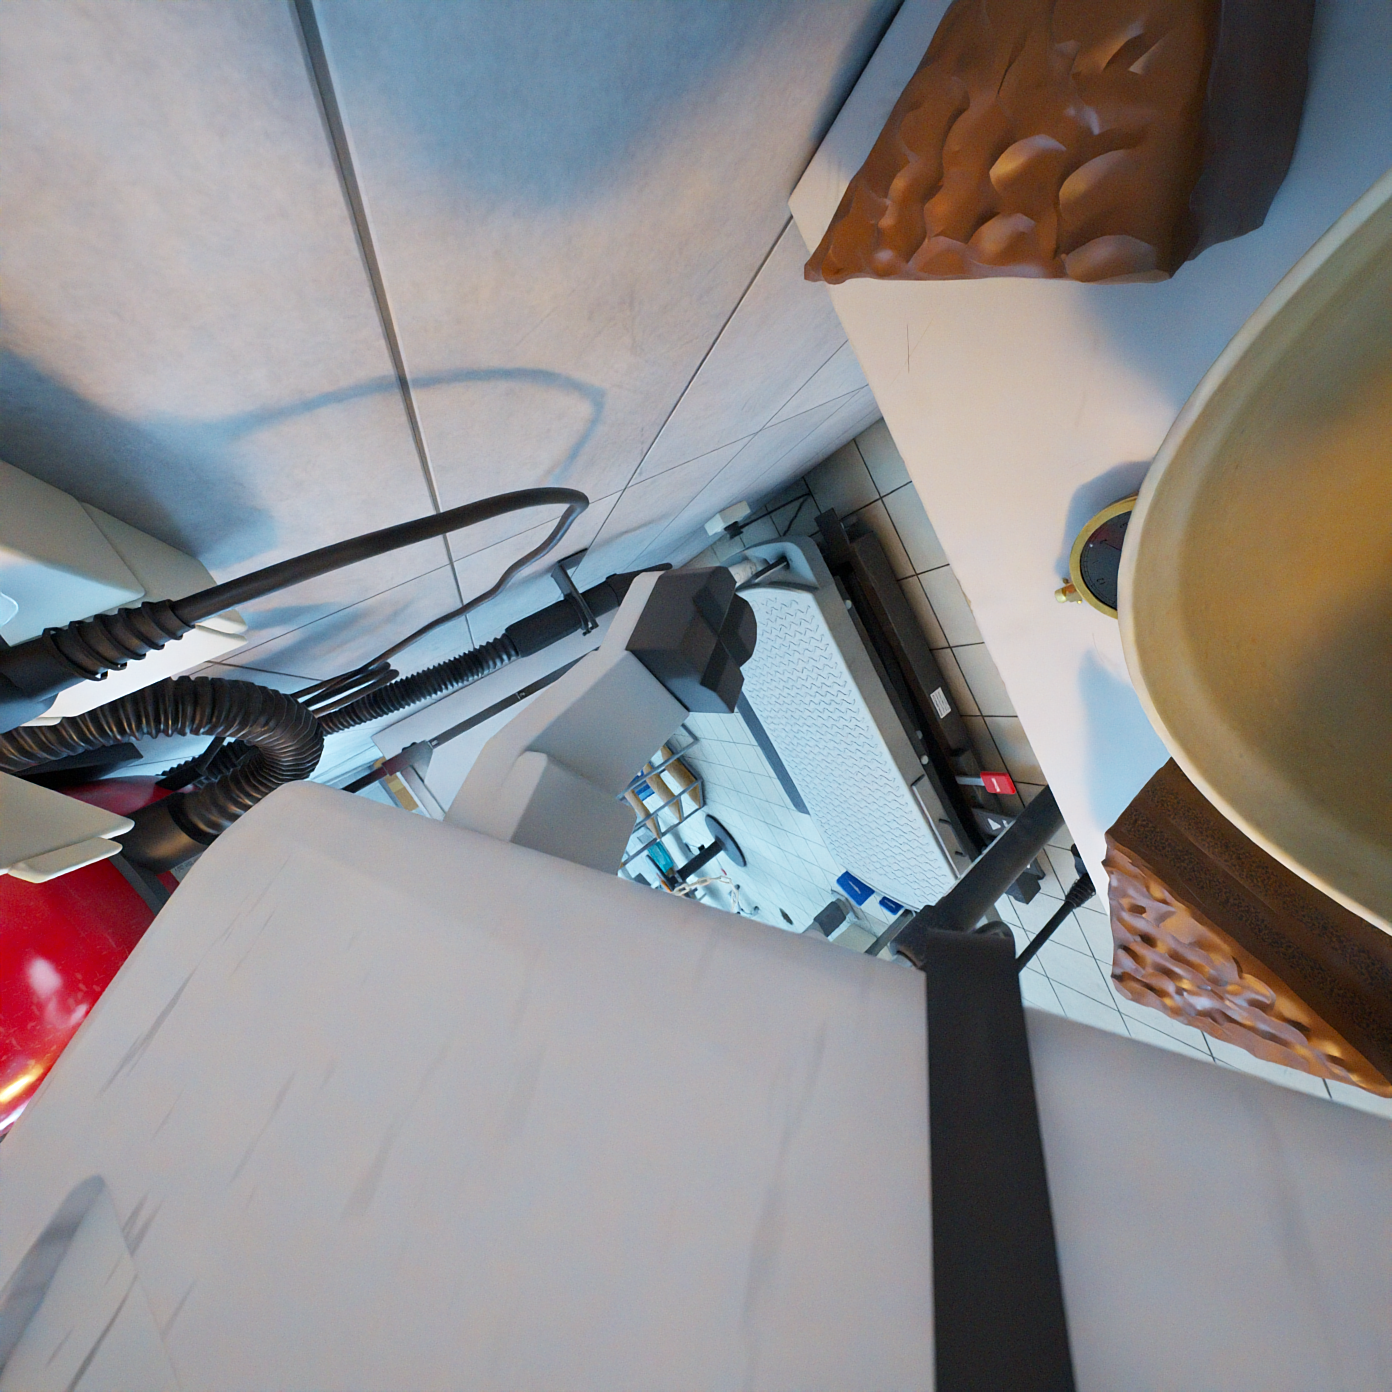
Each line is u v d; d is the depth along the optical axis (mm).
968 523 240
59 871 139
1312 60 116
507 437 310
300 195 131
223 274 139
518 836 59
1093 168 106
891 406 240
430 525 195
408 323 188
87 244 118
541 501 242
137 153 108
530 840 60
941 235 132
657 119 163
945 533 253
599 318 246
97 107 99
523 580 737
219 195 122
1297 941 178
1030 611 239
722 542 1838
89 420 159
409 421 244
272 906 58
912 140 127
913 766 1212
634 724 76
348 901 52
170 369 157
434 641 825
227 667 435
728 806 3604
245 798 387
